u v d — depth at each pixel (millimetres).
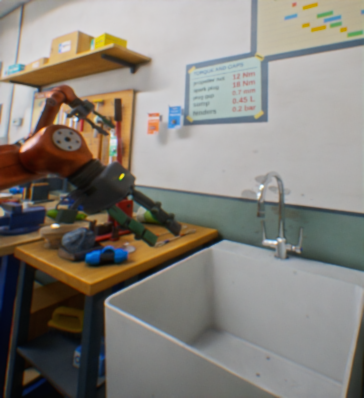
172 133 1434
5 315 976
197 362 508
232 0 1324
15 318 909
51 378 769
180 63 1463
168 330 847
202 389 499
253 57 1221
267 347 891
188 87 1411
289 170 1072
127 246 946
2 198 1756
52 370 796
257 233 1113
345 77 1001
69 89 1208
